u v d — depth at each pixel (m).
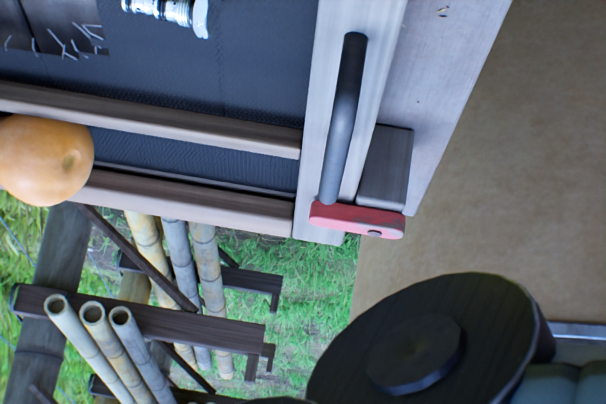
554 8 0.973
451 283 0.067
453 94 0.647
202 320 1.965
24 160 0.643
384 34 0.481
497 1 0.539
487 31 0.570
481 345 0.060
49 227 2.059
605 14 0.950
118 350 1.961
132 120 0.636
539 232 0.890
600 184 0.887
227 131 0.637
